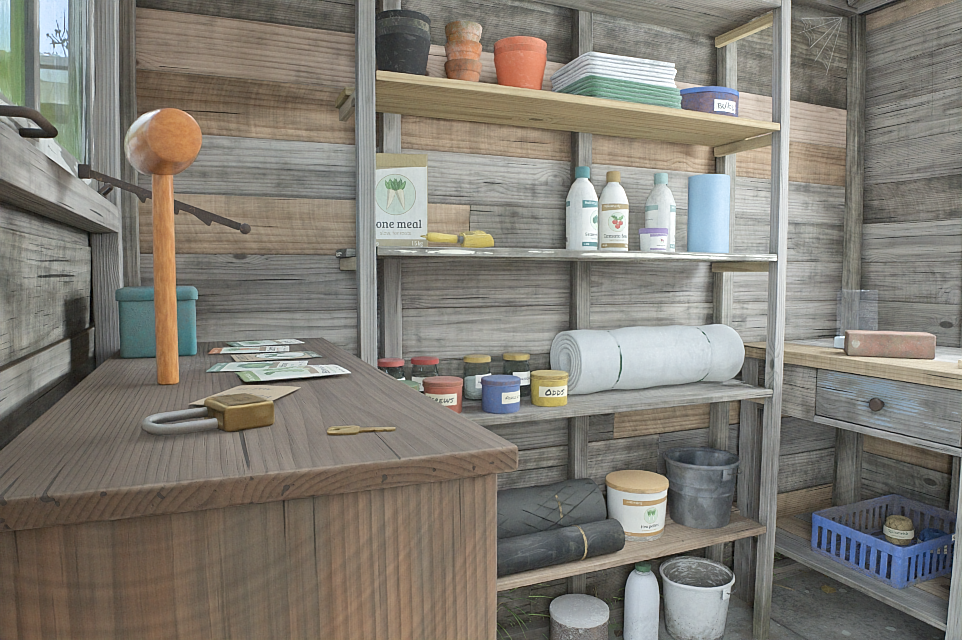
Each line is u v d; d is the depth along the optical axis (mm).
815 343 2095
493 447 463
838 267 2334
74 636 373
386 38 1415
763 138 1827
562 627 1711
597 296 1941
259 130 1539
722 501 1823
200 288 1509
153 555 388
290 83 1552
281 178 1565
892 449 2228
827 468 2391
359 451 450
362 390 686
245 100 1517
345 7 1594
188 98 1469
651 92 1610
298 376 740
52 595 367
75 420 535
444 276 1743
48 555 365
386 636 450
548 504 1696
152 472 397
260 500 400
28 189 546
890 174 2207
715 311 2098
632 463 2032
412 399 638
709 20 1853
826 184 2293
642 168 1965
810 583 2229
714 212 1819
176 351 717
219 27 1481
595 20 1878
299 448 457
